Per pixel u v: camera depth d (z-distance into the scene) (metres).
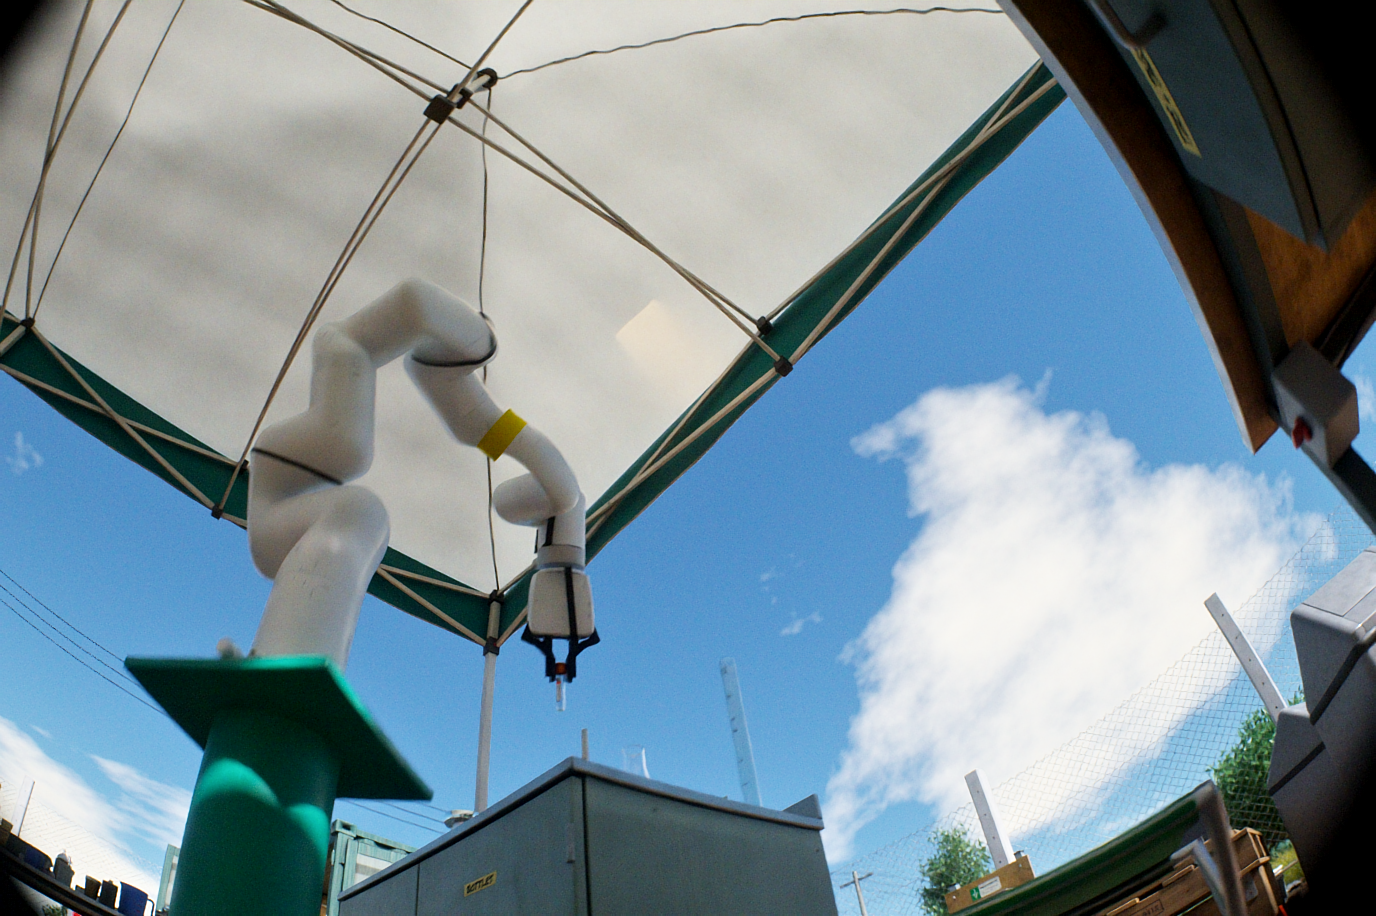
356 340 0.848
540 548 1.097
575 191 2.176
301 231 2.088
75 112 1.581
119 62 1.558
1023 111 1.584
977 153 1.677
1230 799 20.099
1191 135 0.321
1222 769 20.316
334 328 0.822
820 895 0.894
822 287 1.996
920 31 1.689
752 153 1.976
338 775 0.502
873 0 1.691
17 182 1.547
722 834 0.877
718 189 2.039
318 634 0.560
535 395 2.422
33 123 1.497
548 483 1.013
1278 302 0.491
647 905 0.709
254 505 0.697
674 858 0.793
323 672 0.436
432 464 2.481
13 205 1.569
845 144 1.888
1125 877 0.505
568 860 0.701
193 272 1.972
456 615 2.539
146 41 1.537
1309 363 0.449
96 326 1.873
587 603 1.075
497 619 2.608
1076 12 0.341
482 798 1.984
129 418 1.959
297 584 0.589
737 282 2.103
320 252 2.134
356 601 0.634
